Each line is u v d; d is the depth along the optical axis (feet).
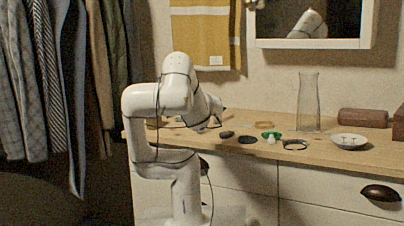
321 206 4.645
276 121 5.589
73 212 7.892
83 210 8.105
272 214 4.928
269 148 4.720
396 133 4.733
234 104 6.274
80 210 8.038
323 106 5.696
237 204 5.107
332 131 5.135
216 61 5.903
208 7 5.725
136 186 5.756
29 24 4.679
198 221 4.027
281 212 4.869
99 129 5.697
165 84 3.546
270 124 5.467
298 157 4.528
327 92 5.626
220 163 5.067
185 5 5.871
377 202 4.358
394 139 4.759
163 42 6.547
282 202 4.831
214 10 5.736
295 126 5.367
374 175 4.300
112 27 5.563
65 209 7.720
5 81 4.655
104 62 5.520
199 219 4.036
